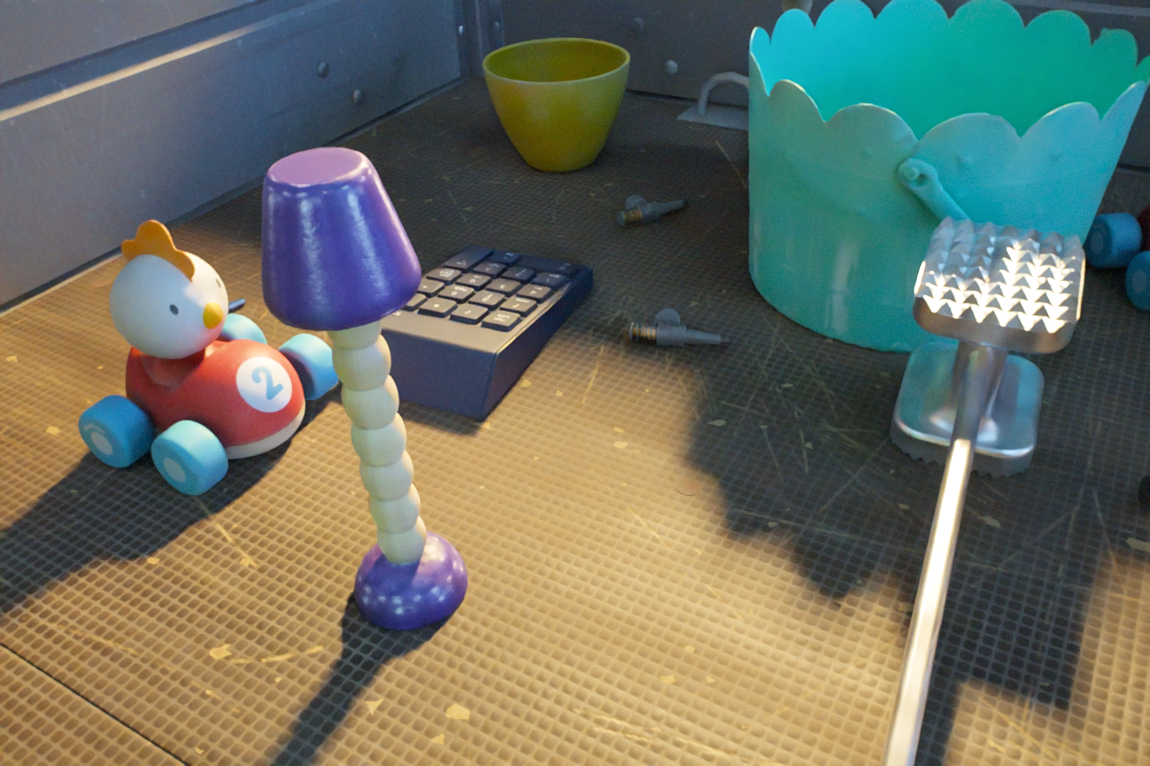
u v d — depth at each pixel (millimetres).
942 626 331
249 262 574
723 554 363
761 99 453
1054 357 461
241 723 310
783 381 454
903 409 406
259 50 645
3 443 437
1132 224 510
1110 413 424
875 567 355
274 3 649
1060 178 411
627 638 332
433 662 327
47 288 560
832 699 309
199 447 388
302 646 335
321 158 264
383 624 338
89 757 302
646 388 453
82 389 470
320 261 256
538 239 584
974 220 416
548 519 383
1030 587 344
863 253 441
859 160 414
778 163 454
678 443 419
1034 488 387
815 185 438
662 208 596
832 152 421
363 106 746
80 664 332
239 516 391
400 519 326
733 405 440
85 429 410
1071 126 395
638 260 557
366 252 259
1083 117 395
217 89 624
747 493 391
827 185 432
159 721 312
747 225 589
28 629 346
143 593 358
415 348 451
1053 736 295
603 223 599
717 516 380
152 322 390
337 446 426
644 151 693
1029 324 343
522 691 316
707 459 409
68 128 543
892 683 313
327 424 440
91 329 517
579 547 369
